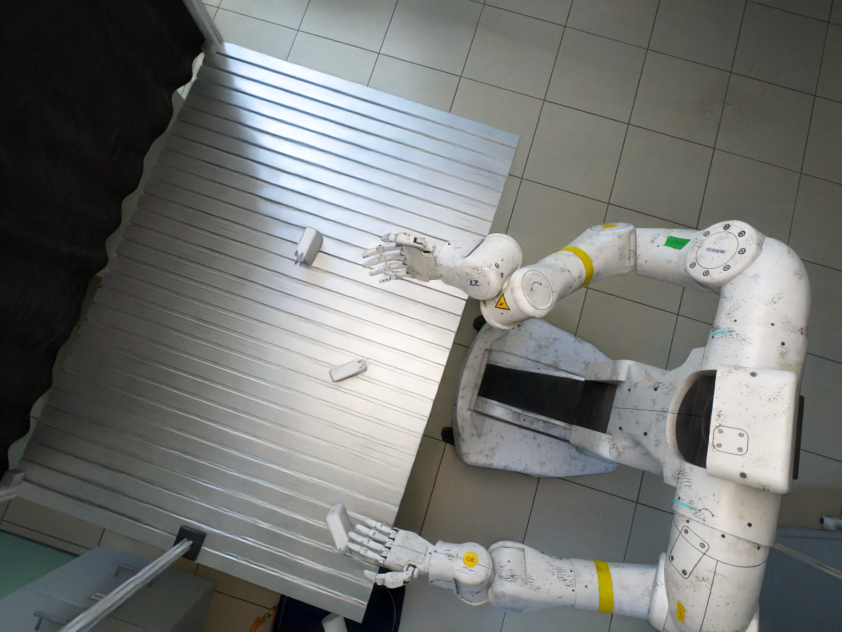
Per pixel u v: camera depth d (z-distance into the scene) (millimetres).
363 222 1080
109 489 990
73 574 1405
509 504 1683
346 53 1961
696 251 614
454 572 774
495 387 1299
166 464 992
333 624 1217
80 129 889
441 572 792
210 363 1038
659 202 1869
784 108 1939
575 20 1995
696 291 1813
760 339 510
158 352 1029
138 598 1388
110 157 982
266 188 1091
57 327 989
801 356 504
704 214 1863
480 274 636
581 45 1976
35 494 980
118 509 977
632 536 1670
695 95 1944
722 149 1907
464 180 1106
